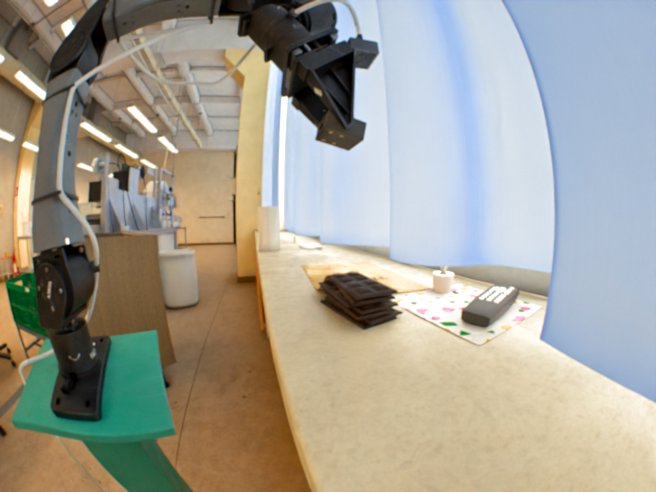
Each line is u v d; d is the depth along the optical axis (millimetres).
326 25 260
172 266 2053
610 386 75
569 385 114
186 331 1636
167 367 1113
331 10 246
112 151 5888
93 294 183
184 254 2140
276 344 251
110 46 2053
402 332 279
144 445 144
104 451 86
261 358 1391
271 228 1095
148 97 4580
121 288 785
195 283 2288
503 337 232
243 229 3301
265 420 851
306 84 273
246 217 3309
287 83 249
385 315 312
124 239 809
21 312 376
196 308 2161
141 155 7425
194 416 783
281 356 225
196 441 636
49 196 102
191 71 4140
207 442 649
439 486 73
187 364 1196
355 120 249
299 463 627
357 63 275
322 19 247
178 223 4093
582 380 110
